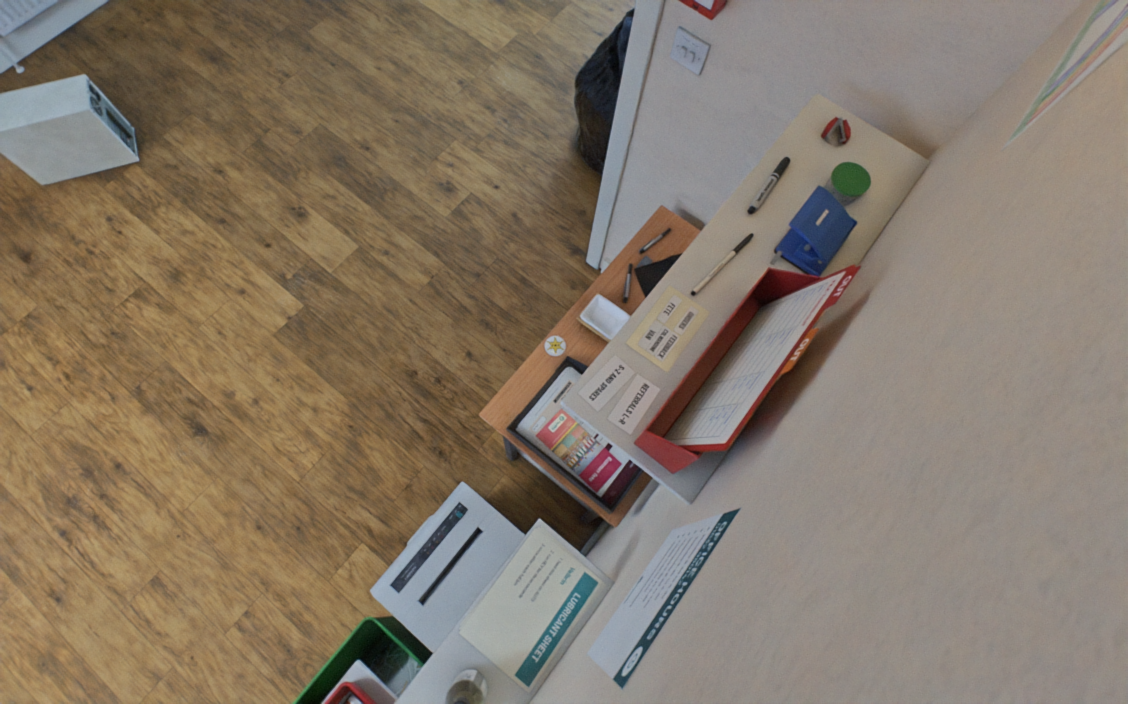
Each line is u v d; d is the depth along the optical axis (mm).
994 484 269
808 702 282
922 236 761
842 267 1064
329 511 2190
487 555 1618
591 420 955
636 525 1368
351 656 1818
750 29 1265
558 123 2815
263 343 2399
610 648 734
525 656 1014
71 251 2507
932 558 273
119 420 2276
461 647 1017
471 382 2374
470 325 2456
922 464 343
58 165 2546
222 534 2151
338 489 2218
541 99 2859
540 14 3041
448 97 2844
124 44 2885
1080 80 598
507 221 2627
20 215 2555
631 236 2204
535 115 2826
